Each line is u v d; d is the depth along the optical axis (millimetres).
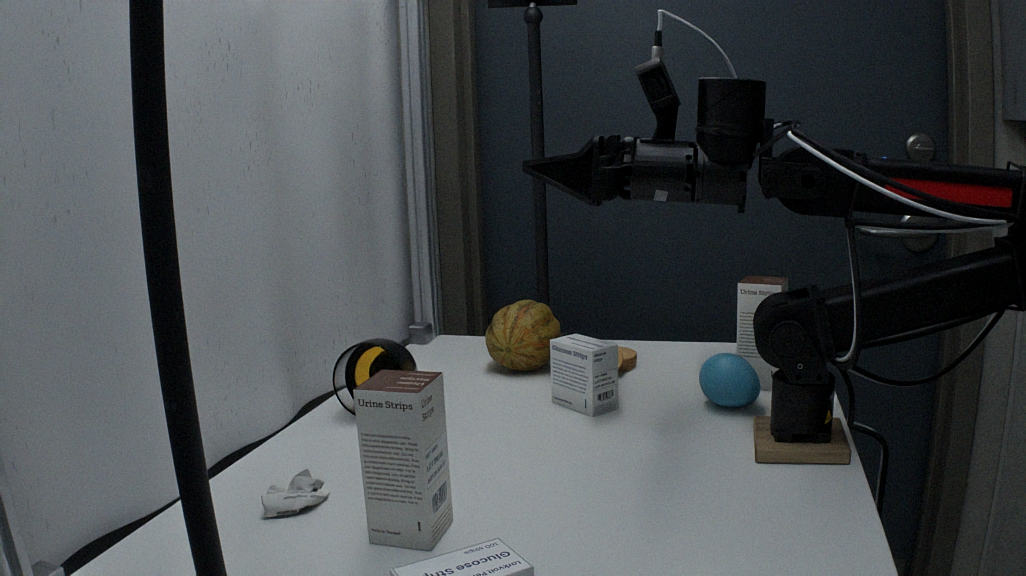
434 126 1555
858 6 1398
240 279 784
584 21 1540
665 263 1591
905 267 1468
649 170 702
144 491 631
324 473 728
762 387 909
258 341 810
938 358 1476
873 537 554
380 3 1107
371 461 578
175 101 680
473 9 1578
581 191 708
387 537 587
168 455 662
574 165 707
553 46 1565
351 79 1023
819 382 683
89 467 581
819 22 1425
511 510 645
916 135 1410
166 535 598
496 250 1676
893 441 1535
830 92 1445
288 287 885
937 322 660
